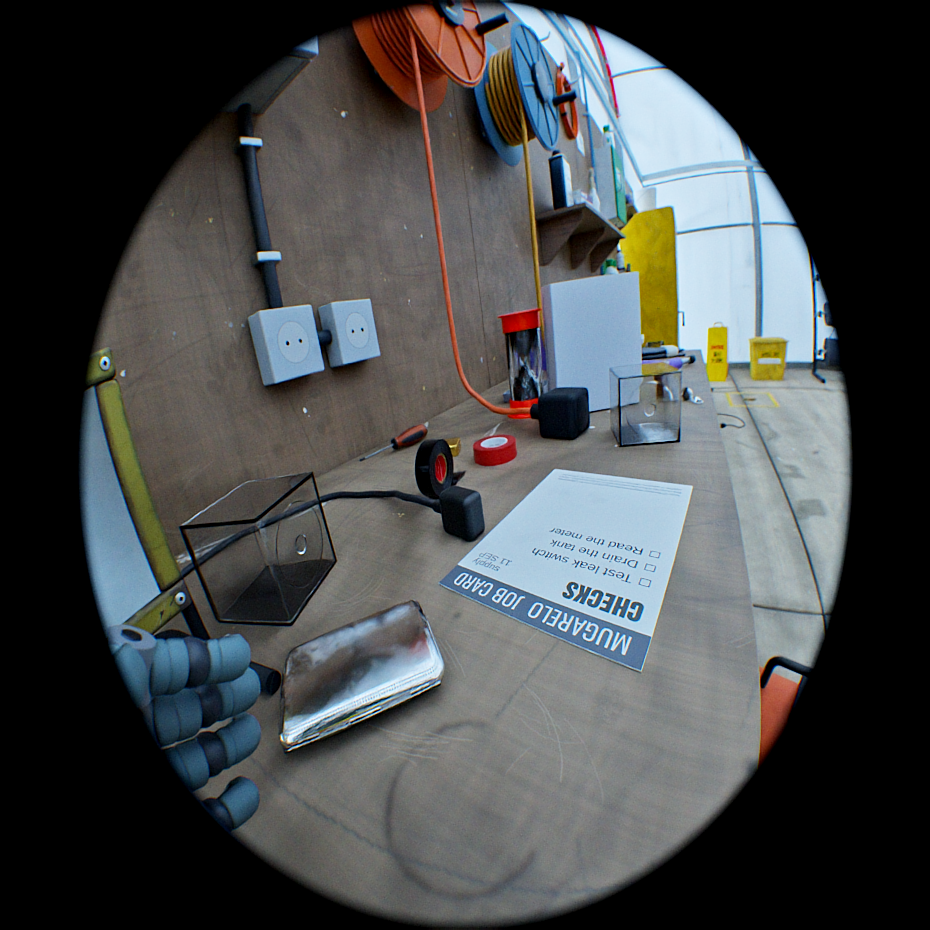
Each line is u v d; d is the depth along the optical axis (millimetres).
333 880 106
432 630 202
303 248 510
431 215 760
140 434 348
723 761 118
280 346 452
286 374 462
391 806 132
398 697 167
